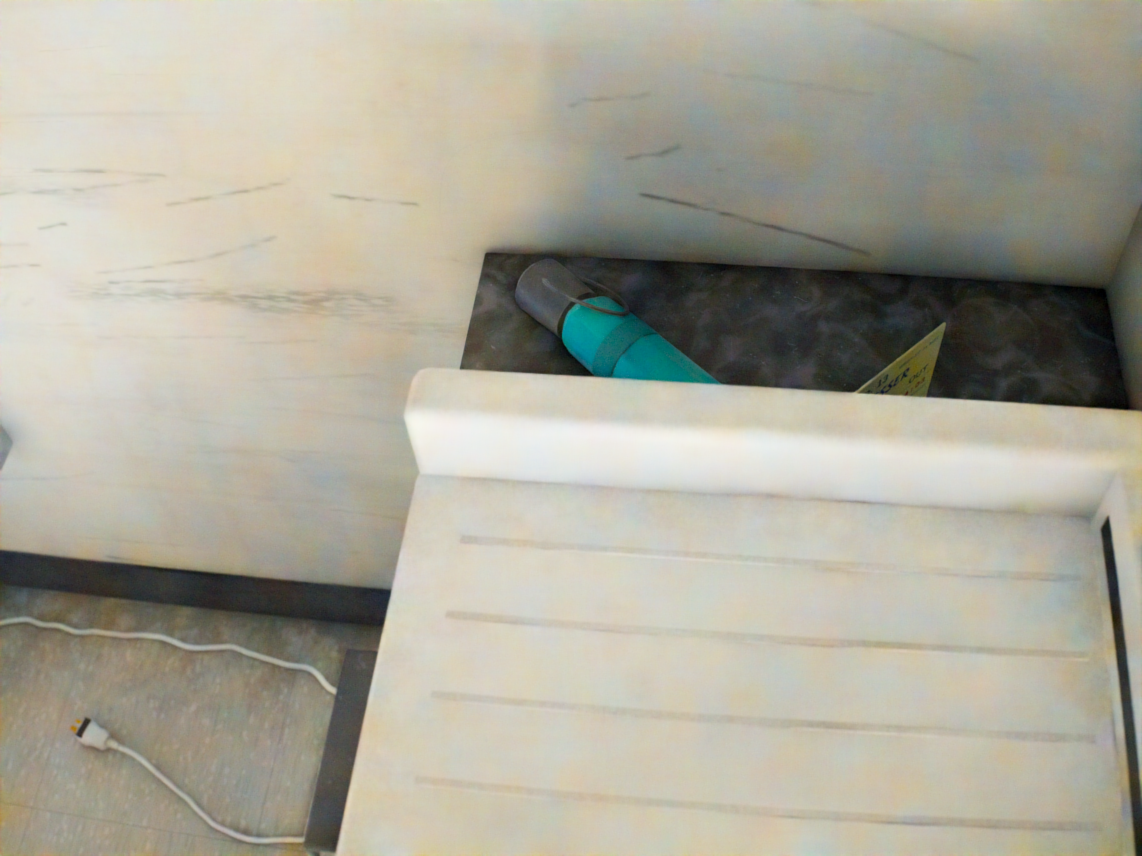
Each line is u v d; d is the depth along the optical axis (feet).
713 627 1.795
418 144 2.990
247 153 3.071
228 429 4.131
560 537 1.899
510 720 1.724
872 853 1.581
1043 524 1.865
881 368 2.937
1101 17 2.448
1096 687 1.699
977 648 1.744
